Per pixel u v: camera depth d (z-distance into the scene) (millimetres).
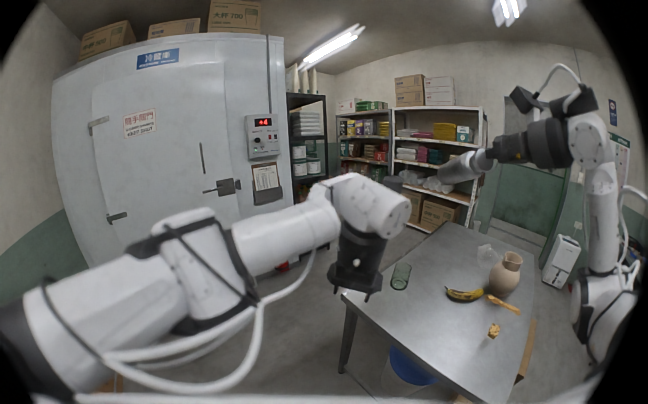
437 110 2089
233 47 1076
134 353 63
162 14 790
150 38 741
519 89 150
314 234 231
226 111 1240
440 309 500
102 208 873
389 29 1587
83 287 61
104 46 525
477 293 478
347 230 309
